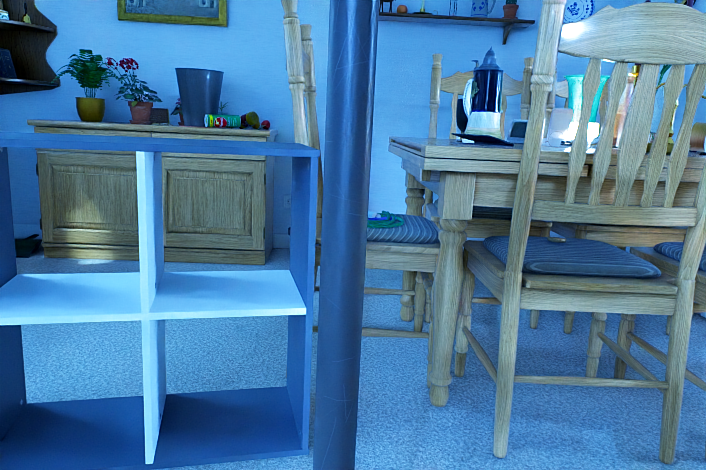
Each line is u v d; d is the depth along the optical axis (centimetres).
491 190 149.1
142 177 113.0
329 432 21.6
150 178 121.6
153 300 126.8
